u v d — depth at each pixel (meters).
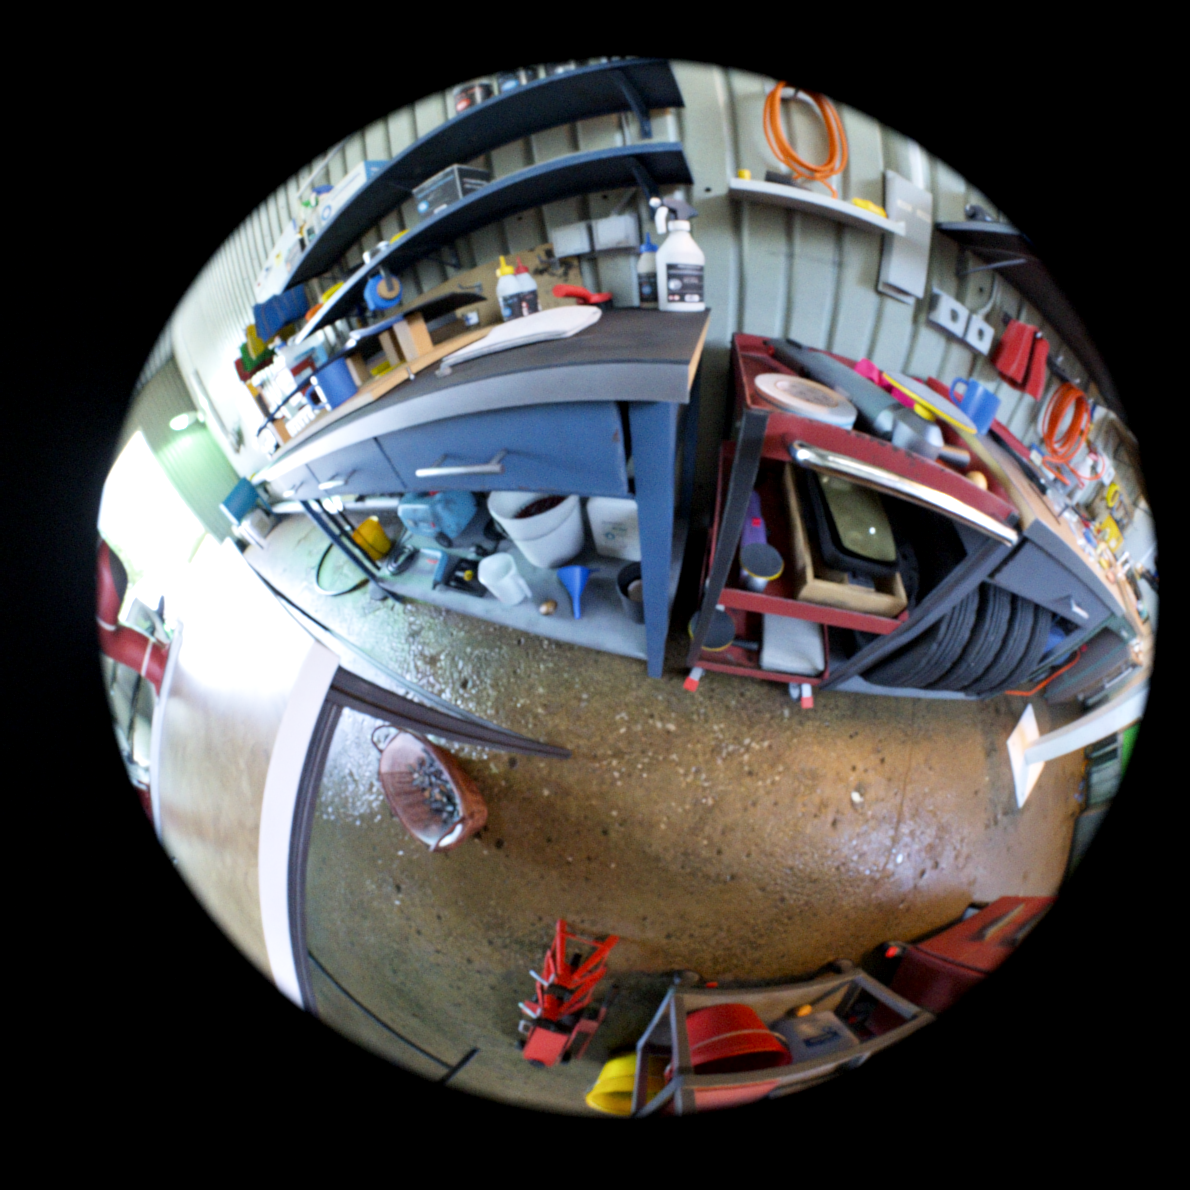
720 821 0.678
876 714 0.768
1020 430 0.258
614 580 0.954
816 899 0.459
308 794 0.110
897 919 0.282
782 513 0.639
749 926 0.454
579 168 0.152
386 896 0.465
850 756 0.713
